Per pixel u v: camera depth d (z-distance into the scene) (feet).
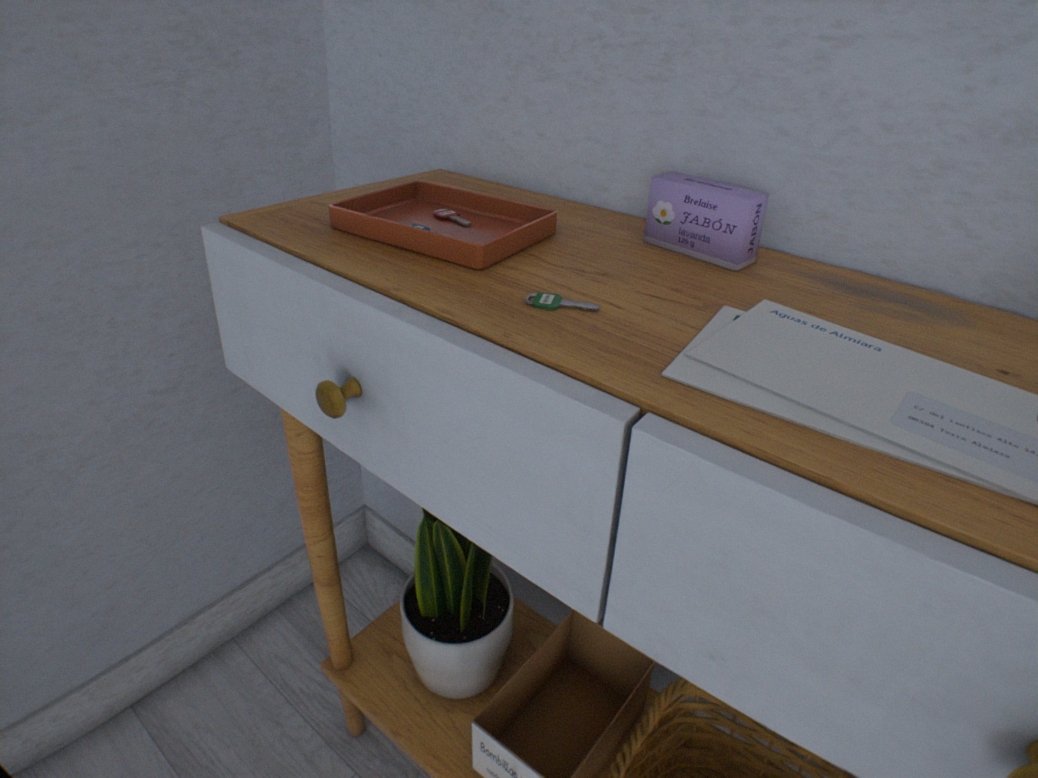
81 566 2.537
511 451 1.195
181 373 2.727
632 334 1.253
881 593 0.795
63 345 2.277
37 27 1.909
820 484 0.880
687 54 1.810
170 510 2.850
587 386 1.091
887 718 0.839
